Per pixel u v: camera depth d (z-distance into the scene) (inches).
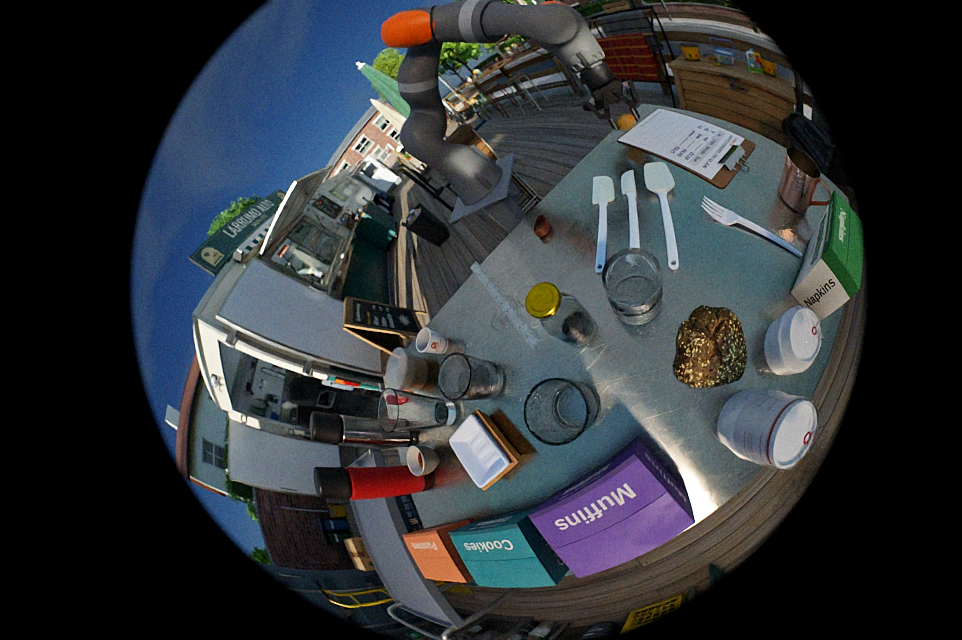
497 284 19.51
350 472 10.17
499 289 19.04
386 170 276.65
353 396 107.42
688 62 23.39
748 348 6.03
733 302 7.44
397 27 8.63
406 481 12.78
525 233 20.01
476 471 11.23
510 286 18.44
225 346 40.66
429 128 23.96
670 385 8.42
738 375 5.54
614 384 10.43
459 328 20.24
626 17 26.23
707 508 3.29
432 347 18.71
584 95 88.36
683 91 33.62
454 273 86.38
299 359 49.03
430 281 96.21
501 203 37.45
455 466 13.81
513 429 12.80
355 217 138.16
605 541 4.13
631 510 4.55
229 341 28.06
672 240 10.90
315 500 66.01
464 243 92.77
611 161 16.87
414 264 116.07
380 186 284.98
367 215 137.45
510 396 14.10
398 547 11.74
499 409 14.13
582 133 74.72
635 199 13.99
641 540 3.29
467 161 29.66
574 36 8.39
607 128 66.66
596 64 10.71
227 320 28.67
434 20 8.71
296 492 38.06
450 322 21.43
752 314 6.38
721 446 4.94
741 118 22.13
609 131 65.30
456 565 6.10
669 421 7.60
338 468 9.94
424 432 17.36
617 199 15.05
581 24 7.54
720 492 3.39
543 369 13.56
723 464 4.29
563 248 16.60
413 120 22.85
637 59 40.04
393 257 147.26
